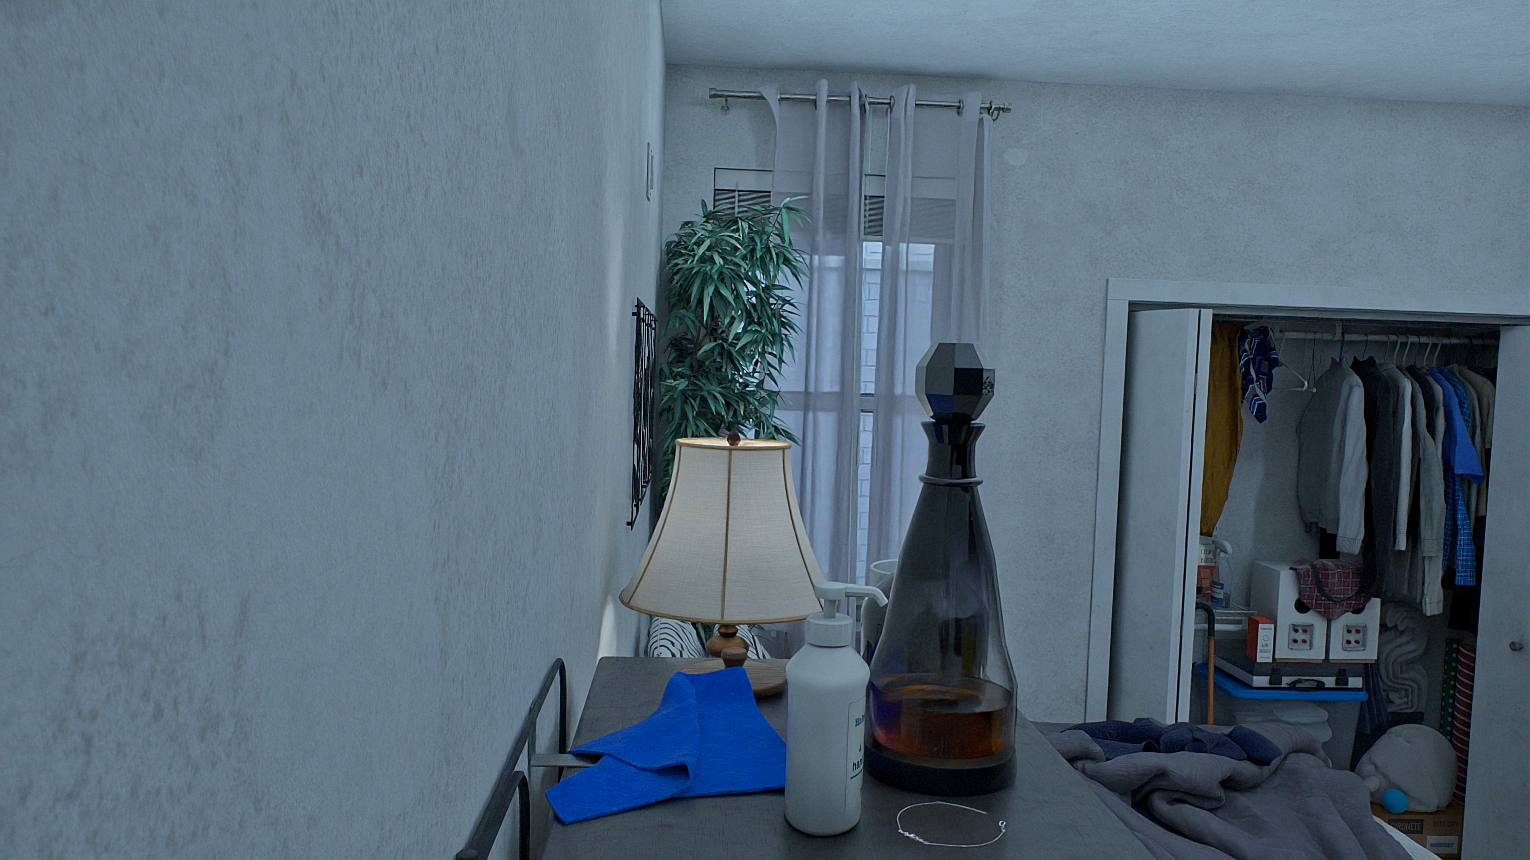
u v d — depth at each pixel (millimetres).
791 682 735
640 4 2010
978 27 3090
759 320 3280
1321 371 4558
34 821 200
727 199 3634
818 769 722
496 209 639
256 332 295
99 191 216
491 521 652
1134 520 3716
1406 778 4172
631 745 856
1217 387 4223
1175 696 3541
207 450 267
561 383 977
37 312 197
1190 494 3502
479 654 626
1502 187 3771
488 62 603
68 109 204
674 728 887
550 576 938
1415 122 3737
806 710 724
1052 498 3743
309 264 334
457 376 547
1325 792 2768
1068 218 3684
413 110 449
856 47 3323
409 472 459
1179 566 3511
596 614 1424
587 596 1289
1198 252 3719
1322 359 4555
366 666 405
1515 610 3814
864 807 778
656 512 3276
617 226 1598
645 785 792
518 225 719
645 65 2246
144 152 233
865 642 965
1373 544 4084
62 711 208
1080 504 3750
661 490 3472
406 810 470
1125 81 3608
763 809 769
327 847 367
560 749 1008
